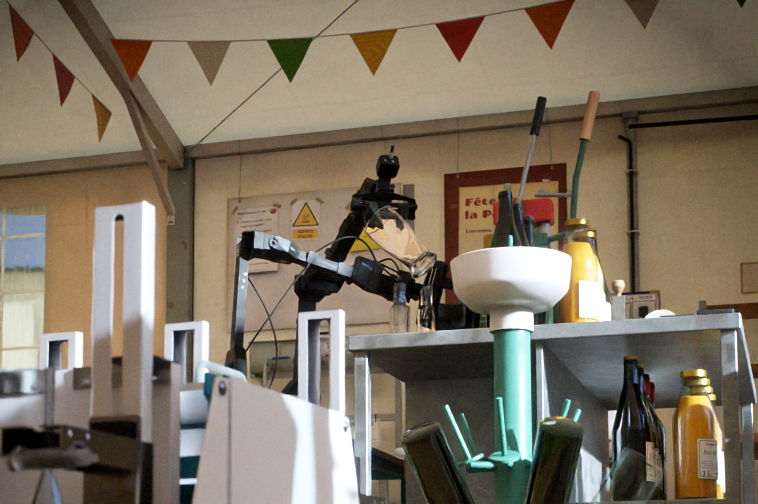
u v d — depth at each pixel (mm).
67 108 6363
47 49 6003
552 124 6107
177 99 6246
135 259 1298
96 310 1308
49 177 6768
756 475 5692
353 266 3296
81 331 6645
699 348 3037
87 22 5640
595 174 6007
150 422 1293
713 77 5777
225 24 5756
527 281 2590
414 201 3328
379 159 3275
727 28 5502
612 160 5991
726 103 5830
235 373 1547
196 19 5747
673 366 3260
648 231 5917
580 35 5608
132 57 5688
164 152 6388
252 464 1401
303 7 5611
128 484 1269
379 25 5662
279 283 6354
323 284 3577
